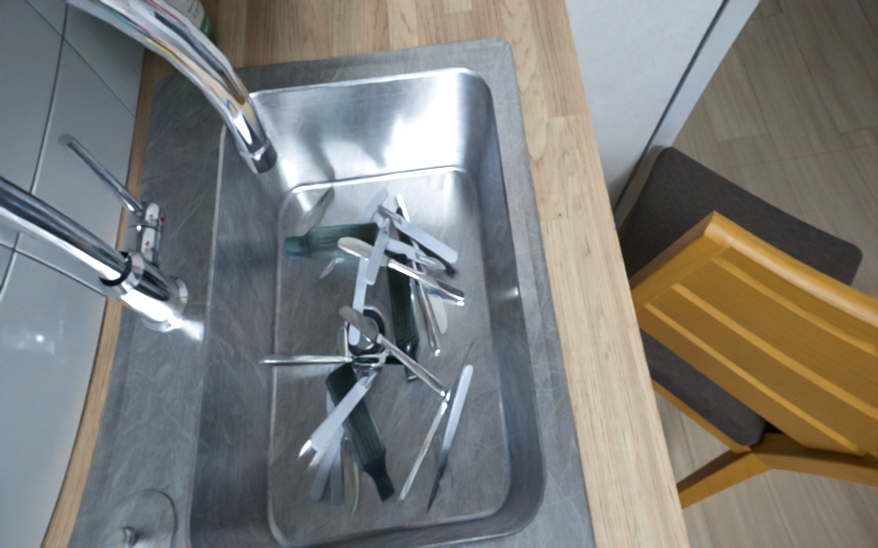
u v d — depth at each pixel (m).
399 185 0.785
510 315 0.583
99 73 0.574
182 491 0.477
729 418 0.893
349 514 0.606
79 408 0.503
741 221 1.013
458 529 0.545
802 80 1.722
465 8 0.679
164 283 0.506
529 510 0.484
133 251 0.477
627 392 0.498
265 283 0.695
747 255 0.476
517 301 0.541
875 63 1.725
